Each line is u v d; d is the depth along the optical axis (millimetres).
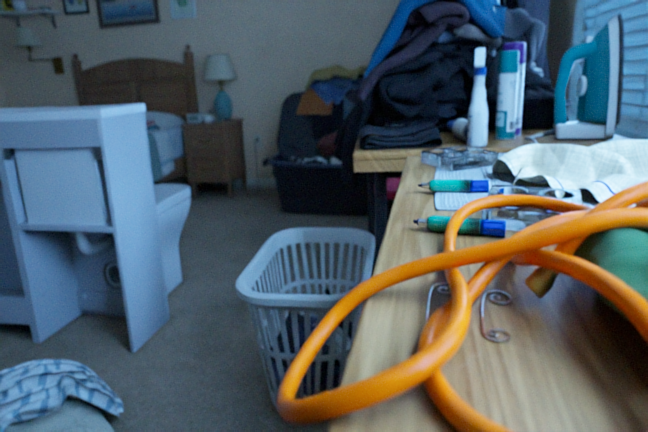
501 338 330
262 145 4388
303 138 3728
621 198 361
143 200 1903
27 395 1293
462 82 1549
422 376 257
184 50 4375
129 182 1813
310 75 3860
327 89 3750
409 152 1224
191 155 4123
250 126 4376
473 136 1201
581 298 378
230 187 4117
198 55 4350
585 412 257
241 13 4152
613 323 341
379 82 1518
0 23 4833
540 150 768
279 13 4063
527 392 275
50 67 4804
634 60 1641
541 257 352
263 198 4084
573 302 372
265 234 3147
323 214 3515
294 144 3712
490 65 1543
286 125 3815
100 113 1646
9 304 1967
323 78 3727
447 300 387
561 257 333
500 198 538
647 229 455
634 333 328
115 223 1739
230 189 4123
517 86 1278
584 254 357
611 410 259
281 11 4055
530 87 1486
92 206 1775
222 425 1442
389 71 1503
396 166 1237
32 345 1962
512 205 538
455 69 1513
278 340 1547
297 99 3887
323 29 3996
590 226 347
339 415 258
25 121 1734
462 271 439
